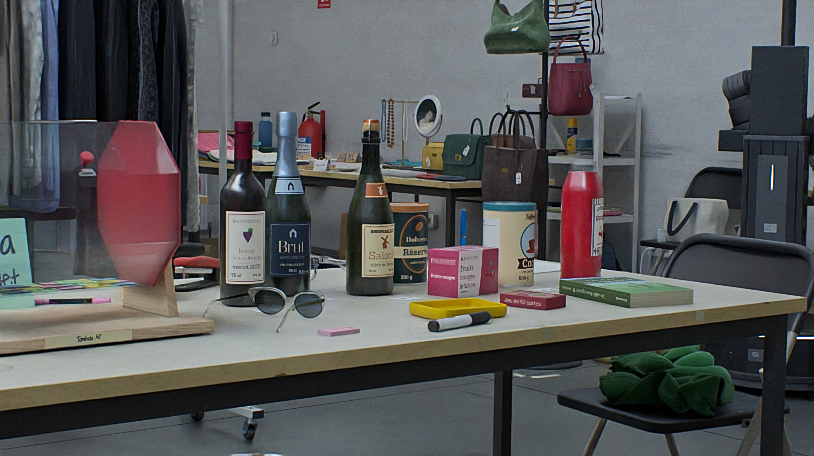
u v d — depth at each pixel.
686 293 2.489
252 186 2.371
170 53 4.283
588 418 5.021
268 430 4.766
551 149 7.787
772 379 2.617
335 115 9.639
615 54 7.629
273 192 2.508
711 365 3.182
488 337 2.150
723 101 7.079
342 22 9.533
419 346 2.070
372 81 9.303
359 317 2.290
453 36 8.655
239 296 2.278
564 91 5.796
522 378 5.727
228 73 10.606
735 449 4.602
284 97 10.109
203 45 10.461
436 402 5.248
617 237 7.673
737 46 6.998
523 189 5.814
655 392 3.039
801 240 5.388
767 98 5.397
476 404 5.224
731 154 7.054
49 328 1.998
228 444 4.566
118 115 4.236
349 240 2.541
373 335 2.118
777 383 2.615
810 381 5.365
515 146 5.855
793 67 5.348
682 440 4.714
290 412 5.044
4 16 3.967
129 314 2.137
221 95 4.656
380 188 2.536
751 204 5.436
